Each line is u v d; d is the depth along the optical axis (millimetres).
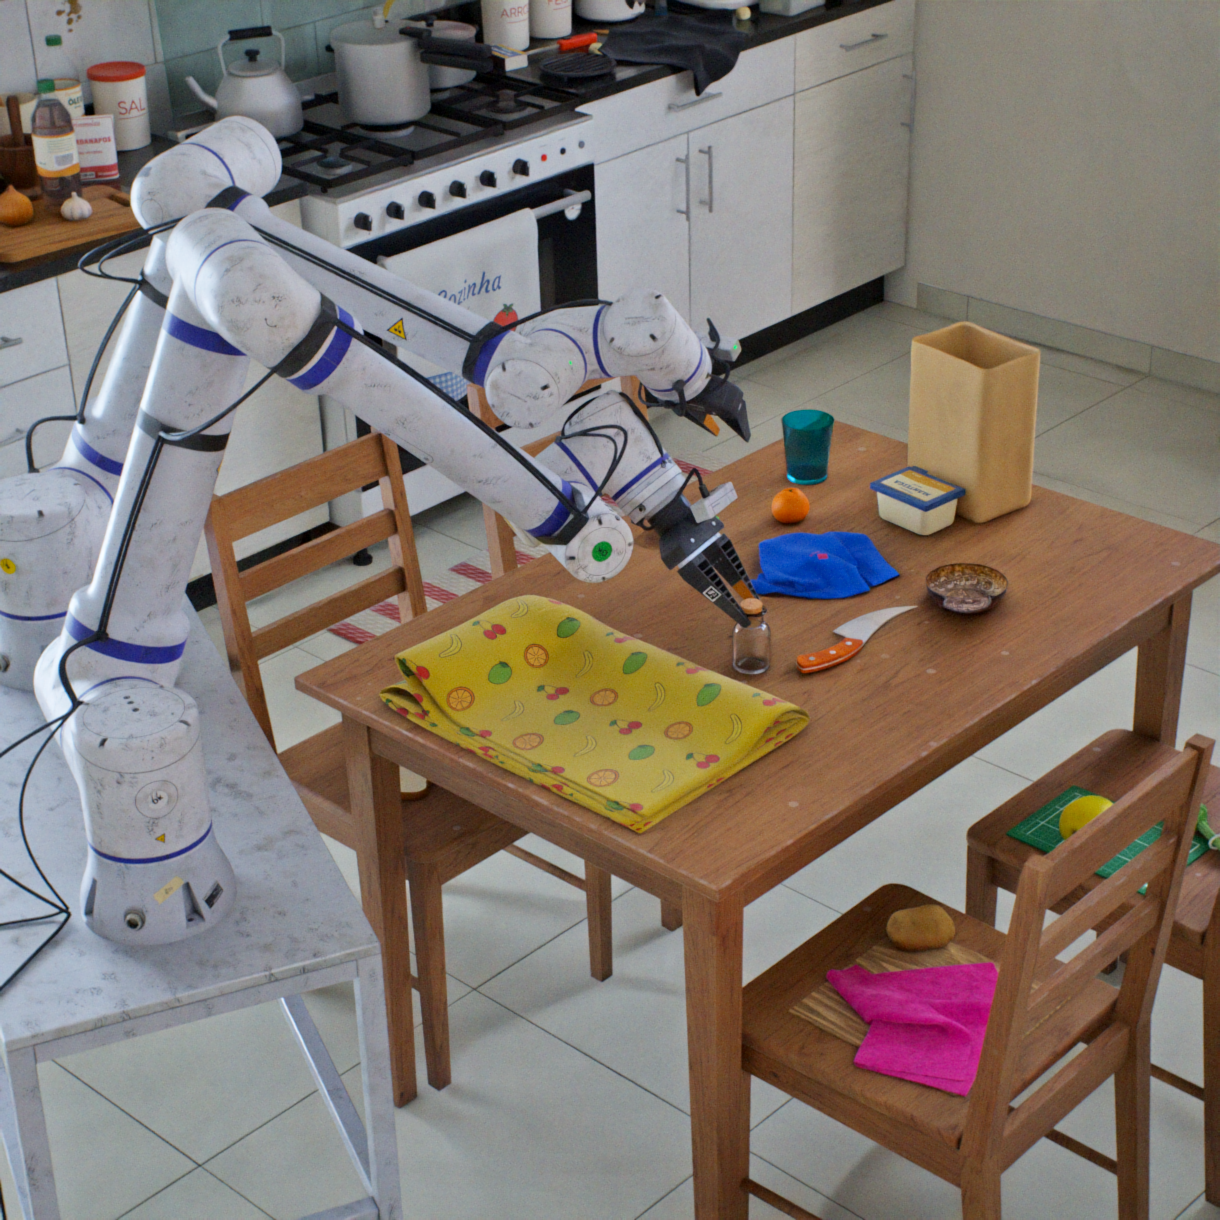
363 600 3917
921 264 6623
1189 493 5600
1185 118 5899
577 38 5778
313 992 4016
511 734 3232
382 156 5181
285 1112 3751
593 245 5544
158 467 3062
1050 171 6222
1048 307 6379
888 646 3442
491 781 3169
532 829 3229
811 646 3448
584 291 5570
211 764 3460
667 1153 3640
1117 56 5969
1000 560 3668
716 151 5910
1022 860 3508
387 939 3596
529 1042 3882
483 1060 3846
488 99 5537
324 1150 3670
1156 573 3616
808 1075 3116
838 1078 3085
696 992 3102
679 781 3109
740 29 5890
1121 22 5928
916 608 3540
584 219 5495
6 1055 2926
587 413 3315
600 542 3189
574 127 5380
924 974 3264
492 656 3342
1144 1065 3231
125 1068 3859
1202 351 6100
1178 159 5952
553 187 5388
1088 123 6093
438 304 3257
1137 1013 3179
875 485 3776
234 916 3126
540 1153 3648
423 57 5182
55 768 3464
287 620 3811
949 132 6399
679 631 3499
